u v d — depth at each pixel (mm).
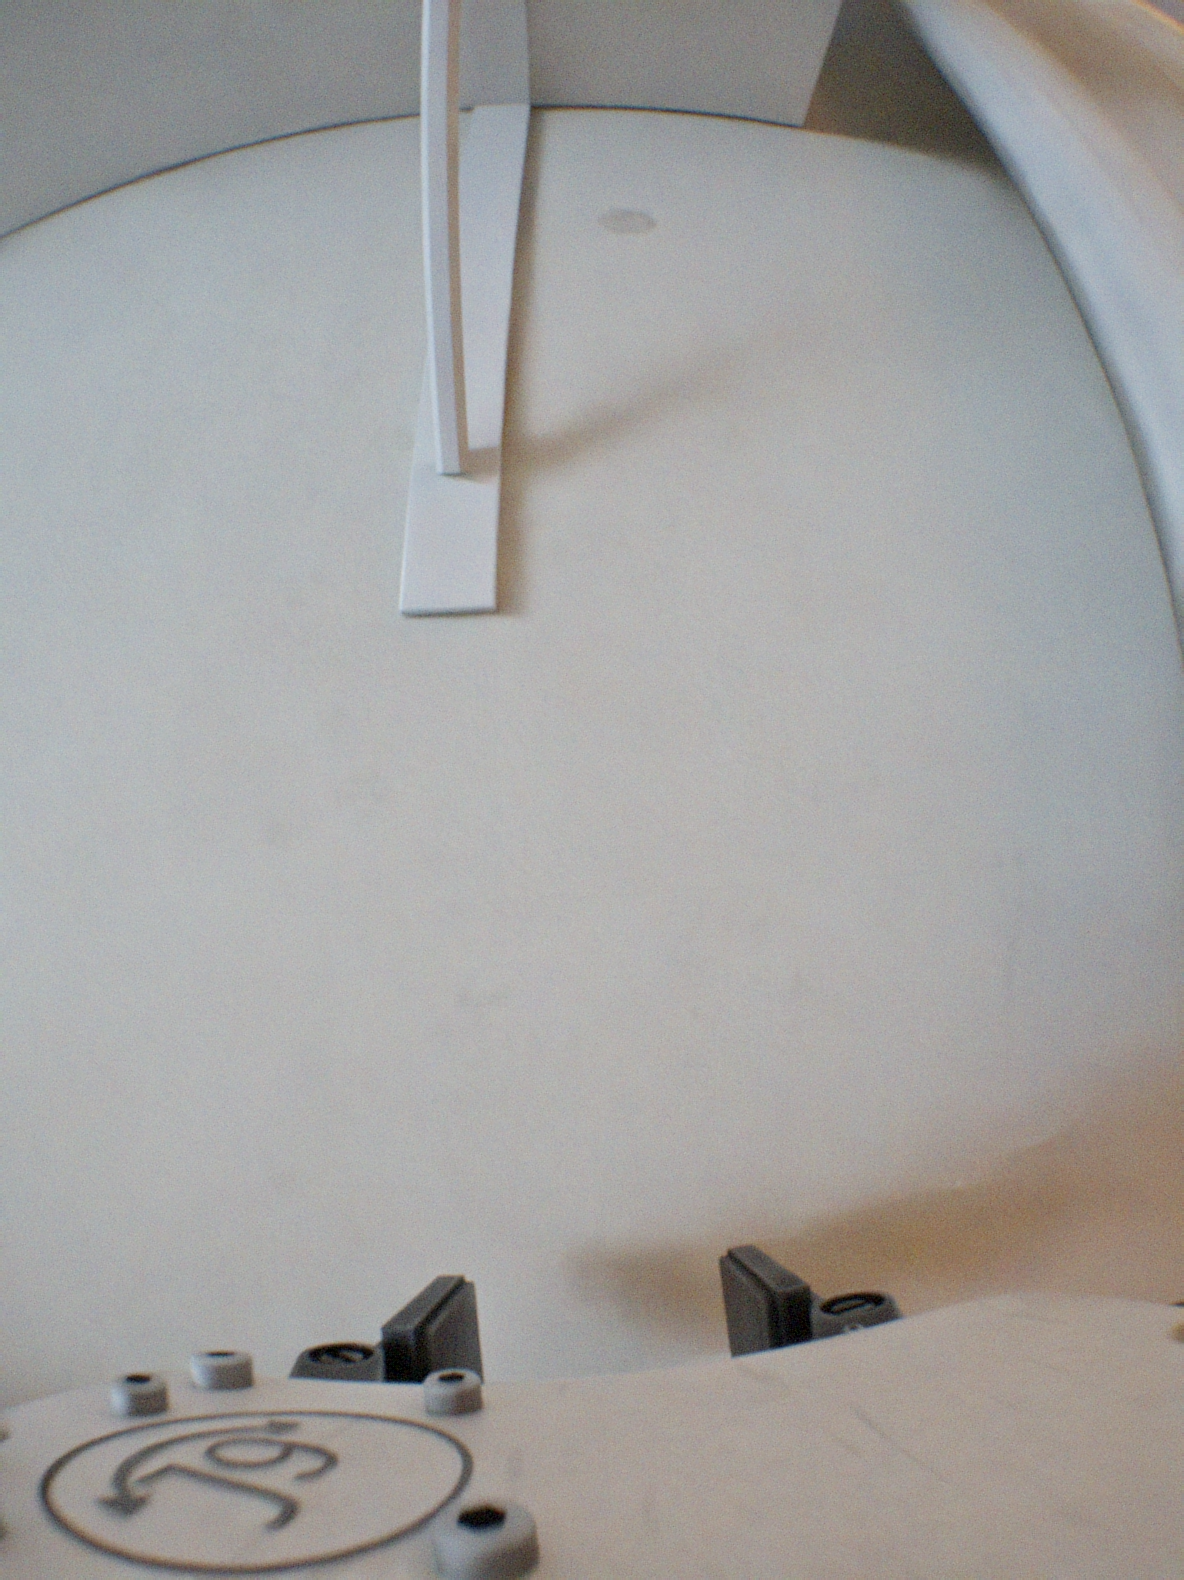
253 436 134
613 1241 120
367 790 127
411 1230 118
